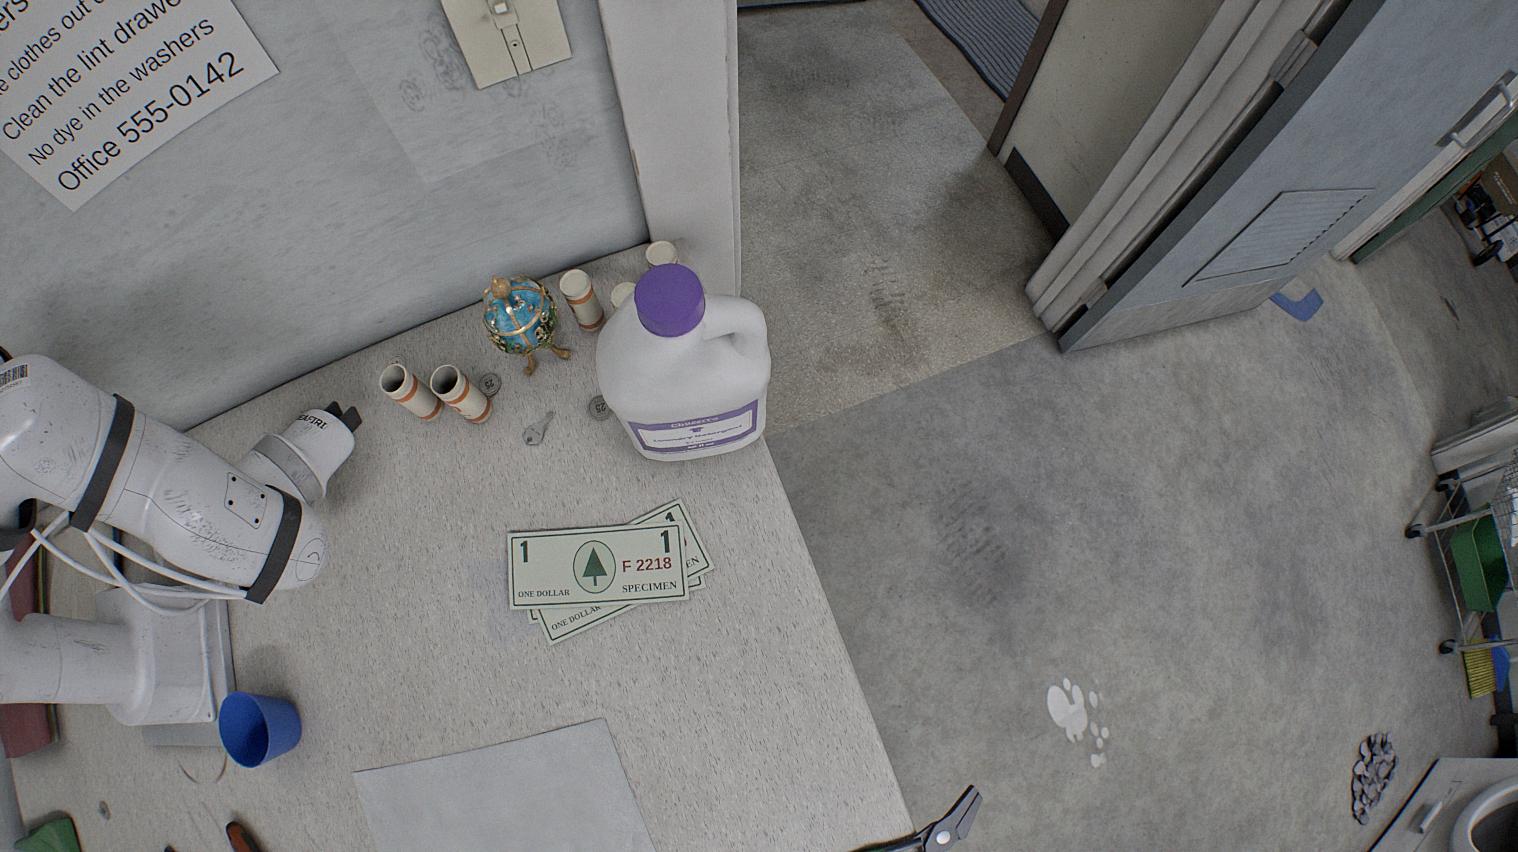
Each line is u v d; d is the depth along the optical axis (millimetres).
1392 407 1433
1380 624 1159
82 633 294
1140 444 1426
